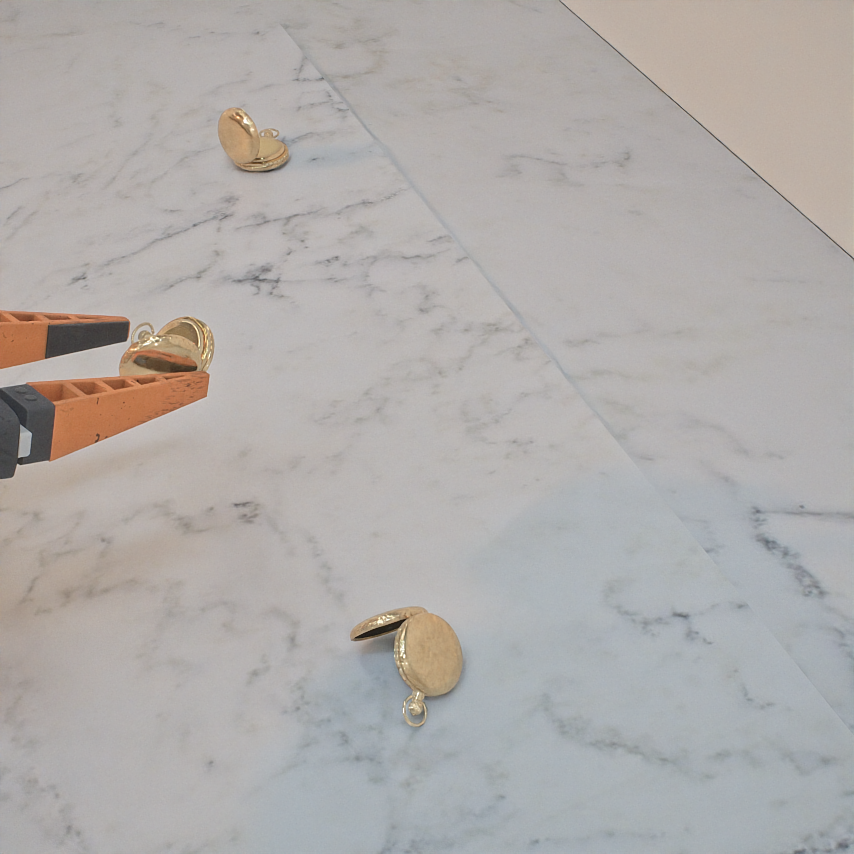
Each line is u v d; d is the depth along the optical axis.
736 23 1.079
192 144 1.145
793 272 1.010
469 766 0.719
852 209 1.008
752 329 0.966
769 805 0.699
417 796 0.707
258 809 0.704
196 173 1.115
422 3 1.315
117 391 0.717
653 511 0.843
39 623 0.793
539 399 0.916
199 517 0.848
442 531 0.835
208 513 0.850
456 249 1.035
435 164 1.121
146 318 0.986
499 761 0.721
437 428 0.899
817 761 0.717
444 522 0.841
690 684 0.752
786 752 0.721
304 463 0.879
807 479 0.863
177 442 0.895
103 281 1.017
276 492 0.862
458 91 1.200
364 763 0.722
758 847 0.683
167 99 1.197
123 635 0.785
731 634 0.776
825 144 1.018
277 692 0.755
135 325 0.980
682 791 0.706
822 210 1.038
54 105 1.194
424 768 0.719
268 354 0.955
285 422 0.906
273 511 0.850
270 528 0.840
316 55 1.250
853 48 0.968
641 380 0.931
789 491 0.856
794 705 0.741
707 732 0.731
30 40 1.282
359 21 1.293
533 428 0.897
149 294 1.005
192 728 0.740
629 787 0.708
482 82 1.210
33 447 0.690
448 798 0.706
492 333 0.965
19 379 0.942
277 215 1.071
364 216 1.068
